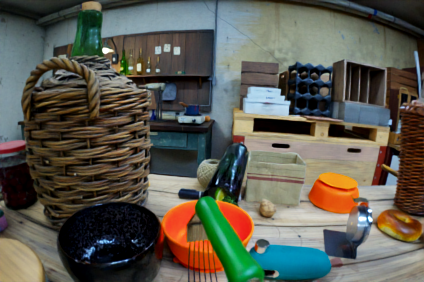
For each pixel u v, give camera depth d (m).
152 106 2.190
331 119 1.205
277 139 1.307
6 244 0.111
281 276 0.205
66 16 2.005
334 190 0.379
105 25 2.087
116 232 0.255
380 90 1.183
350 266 0.221
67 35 2.165
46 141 0.231
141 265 0.163
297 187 0.401
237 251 0.107
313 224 0.337
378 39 1.712
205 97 2.099
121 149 0.280
